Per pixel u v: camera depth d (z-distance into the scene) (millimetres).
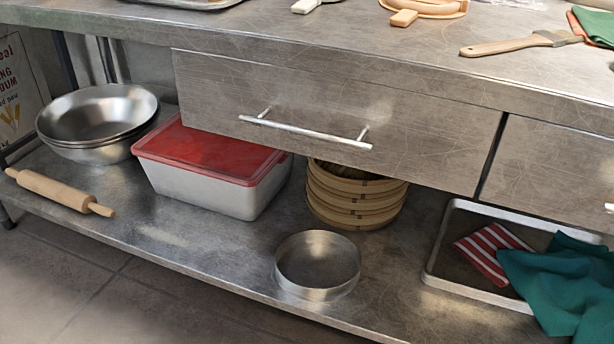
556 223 1096
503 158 520
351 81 535
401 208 1172
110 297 1208
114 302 1195
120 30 612
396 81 506
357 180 1021
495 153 521
